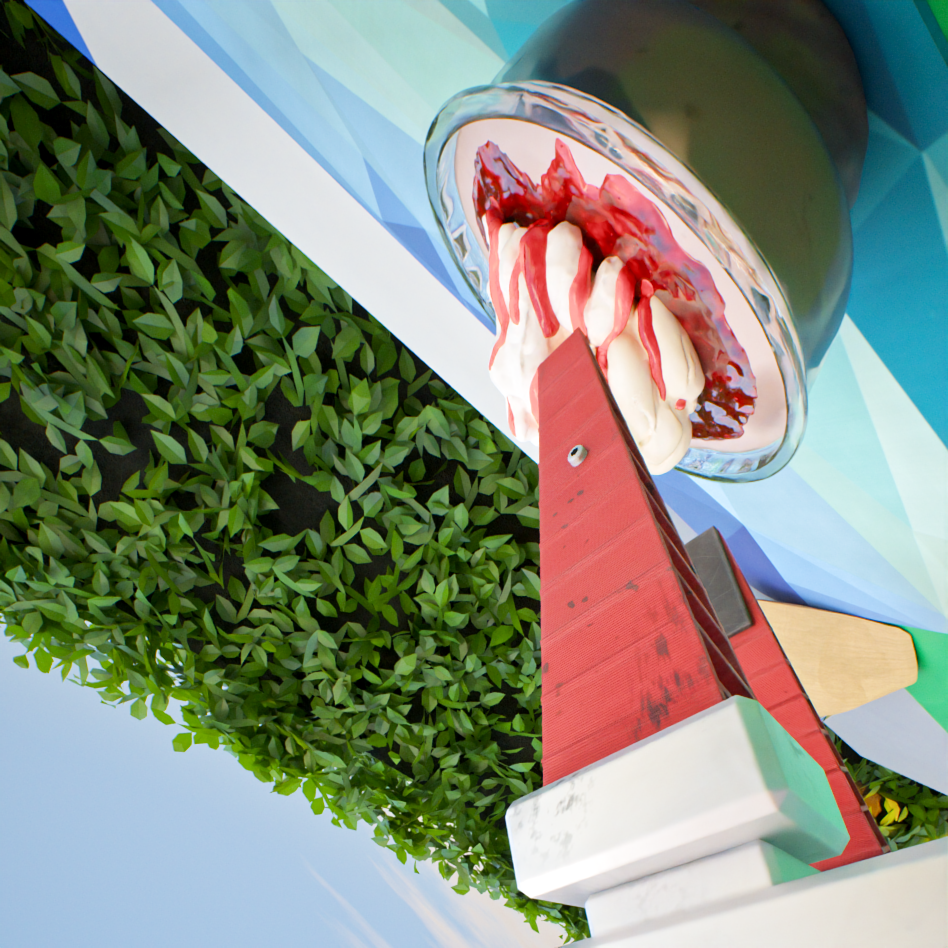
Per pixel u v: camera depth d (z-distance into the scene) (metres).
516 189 0.142
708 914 0.061
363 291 0.438
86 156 0.753
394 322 0.453
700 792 0.057
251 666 1.091
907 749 0.585
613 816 0.063
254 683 1.129
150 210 0.823
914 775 0.659
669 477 0.376
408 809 1.186
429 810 1.201
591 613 0.082
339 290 0.863
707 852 0.063
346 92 0.246
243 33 0.255
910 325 0.175
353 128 0.265
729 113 0.111
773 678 0.145
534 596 1.091
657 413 0.161
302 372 0.960
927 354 0.180
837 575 0.347
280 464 0.947
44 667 0.981
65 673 1.015
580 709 0.077
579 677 0.079
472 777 1.263
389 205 0.303
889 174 0.143
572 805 0.066
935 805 1.427
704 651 0.067
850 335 0.191
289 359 0.899
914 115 0.129
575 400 0.104
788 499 0.306
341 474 1.027
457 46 0.190
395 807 1.230
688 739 0.059
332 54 0.231
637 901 0.067
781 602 0.419
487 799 1.200
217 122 0.349
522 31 0.171
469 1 0.174
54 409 0.883
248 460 0.932
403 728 1.148
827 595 0.380
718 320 0.137
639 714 0.070
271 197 0.394
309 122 0.283
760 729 0.056
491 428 0.992
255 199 0.415
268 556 1.062
